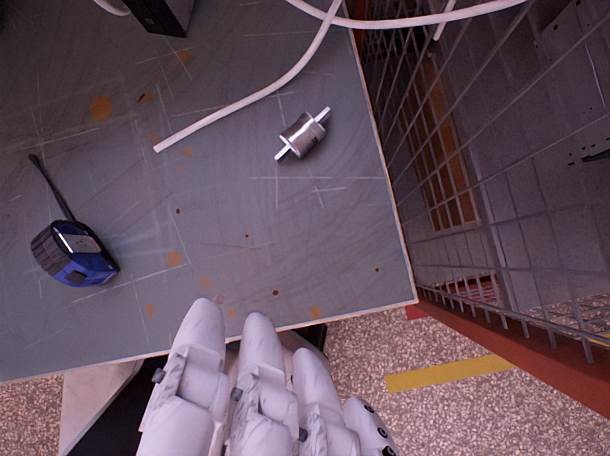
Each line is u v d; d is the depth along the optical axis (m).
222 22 0.368
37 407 1.110
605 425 0.974
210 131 0.357
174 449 0.066
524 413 0.995
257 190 0.348
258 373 0.098
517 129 0.461
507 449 0.989
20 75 0.381
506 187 0.455
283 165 0.348
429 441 1.008
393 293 0.328
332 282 0.333
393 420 1.022
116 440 0.497
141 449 0.067
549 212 0.292
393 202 0.338
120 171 0.361
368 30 0.798
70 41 0.380
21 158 0.372
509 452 0.988
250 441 0.079
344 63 0.353
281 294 0.336
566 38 0.408
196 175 0.354
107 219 0.357
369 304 0.329
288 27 0.361
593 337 0.269
